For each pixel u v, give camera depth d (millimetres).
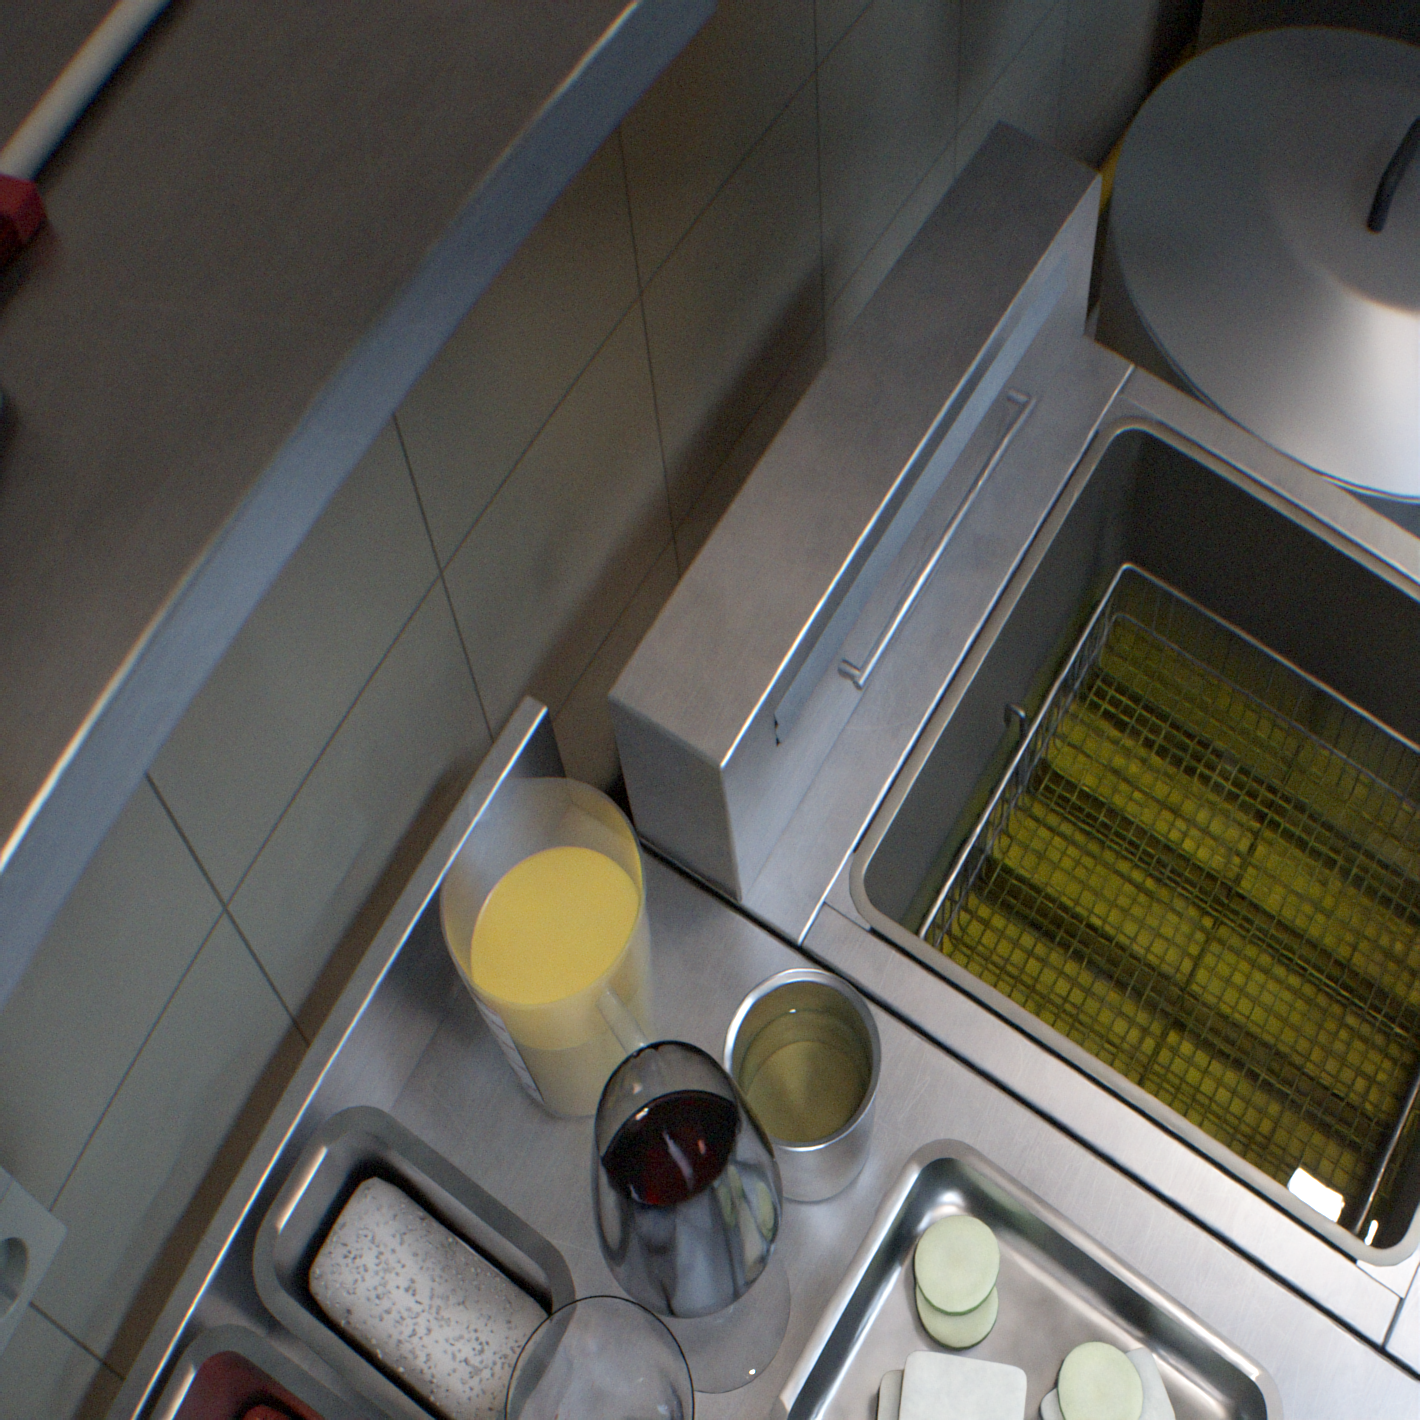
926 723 1071
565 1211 981
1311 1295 995
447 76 404
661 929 1025
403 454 821
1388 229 1213
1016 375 1060
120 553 364
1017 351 1034
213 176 394
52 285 384
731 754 911
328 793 899
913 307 991
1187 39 1658
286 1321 854
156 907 795
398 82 403
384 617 874
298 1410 891
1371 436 1203
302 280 385
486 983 913
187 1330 864
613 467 1031
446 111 401
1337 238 1208
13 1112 749
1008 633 1110
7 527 365
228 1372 869
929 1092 1010
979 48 1218
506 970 915
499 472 913
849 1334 965
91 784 362
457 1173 878
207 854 817
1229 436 1137
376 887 992
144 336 380
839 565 942
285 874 893
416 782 983
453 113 401
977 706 1119
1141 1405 950
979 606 1091
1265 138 1231
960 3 1150
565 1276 868
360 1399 949
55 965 737
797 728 986
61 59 406
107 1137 834
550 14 411
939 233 1007
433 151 397
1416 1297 997
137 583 362
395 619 885
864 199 1172
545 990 914
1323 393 1203
